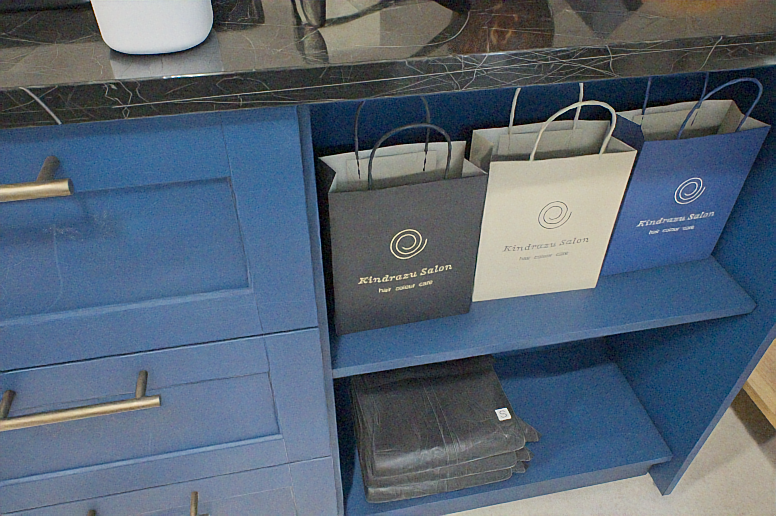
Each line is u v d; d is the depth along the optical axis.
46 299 0.530
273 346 0.621
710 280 0.849
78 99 0.402
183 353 0.601
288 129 0.461
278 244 0.534
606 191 0.725
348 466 1.031
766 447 1.199
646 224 0.801
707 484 1.137
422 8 0.512
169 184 0.479
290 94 0.430
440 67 0.440
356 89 0.438
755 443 1.205
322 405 0.706
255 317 0.588
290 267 0.554
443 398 0.995
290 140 0.468
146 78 0.403
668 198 0.776
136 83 0.403
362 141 0.821
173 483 0.755
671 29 0.480
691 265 0.873
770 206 0.772
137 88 0.405
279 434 0.737
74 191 0.460
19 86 0.390
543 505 1.103
